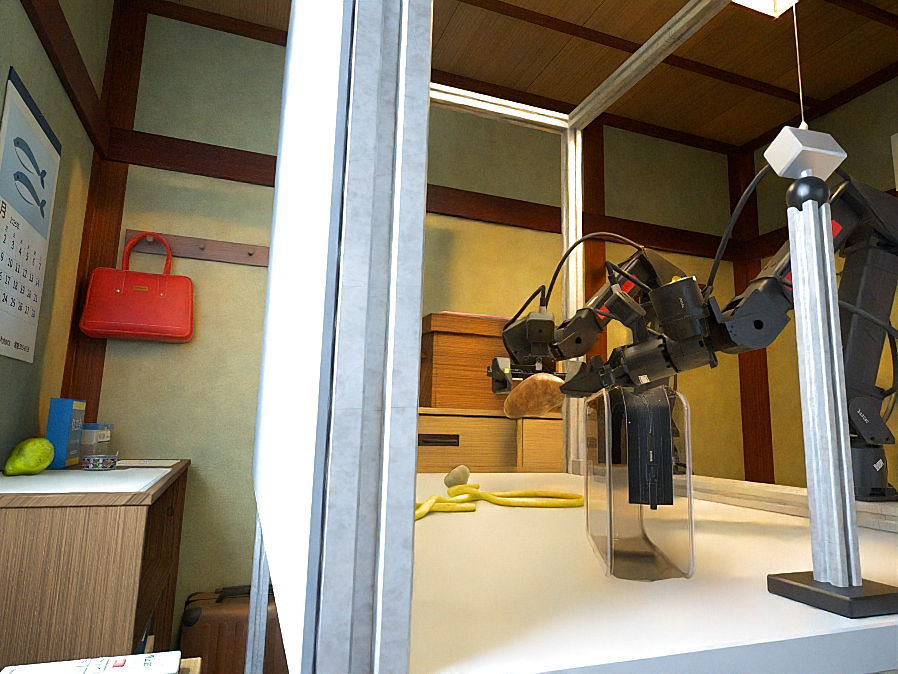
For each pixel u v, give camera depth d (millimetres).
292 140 641
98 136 1708
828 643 319
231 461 1842
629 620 329
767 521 723
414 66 282
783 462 2499
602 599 369
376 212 274
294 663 239
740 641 301
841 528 375
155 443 1773
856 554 376
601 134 2567
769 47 2104
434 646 282
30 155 1248
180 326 1741
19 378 1314
